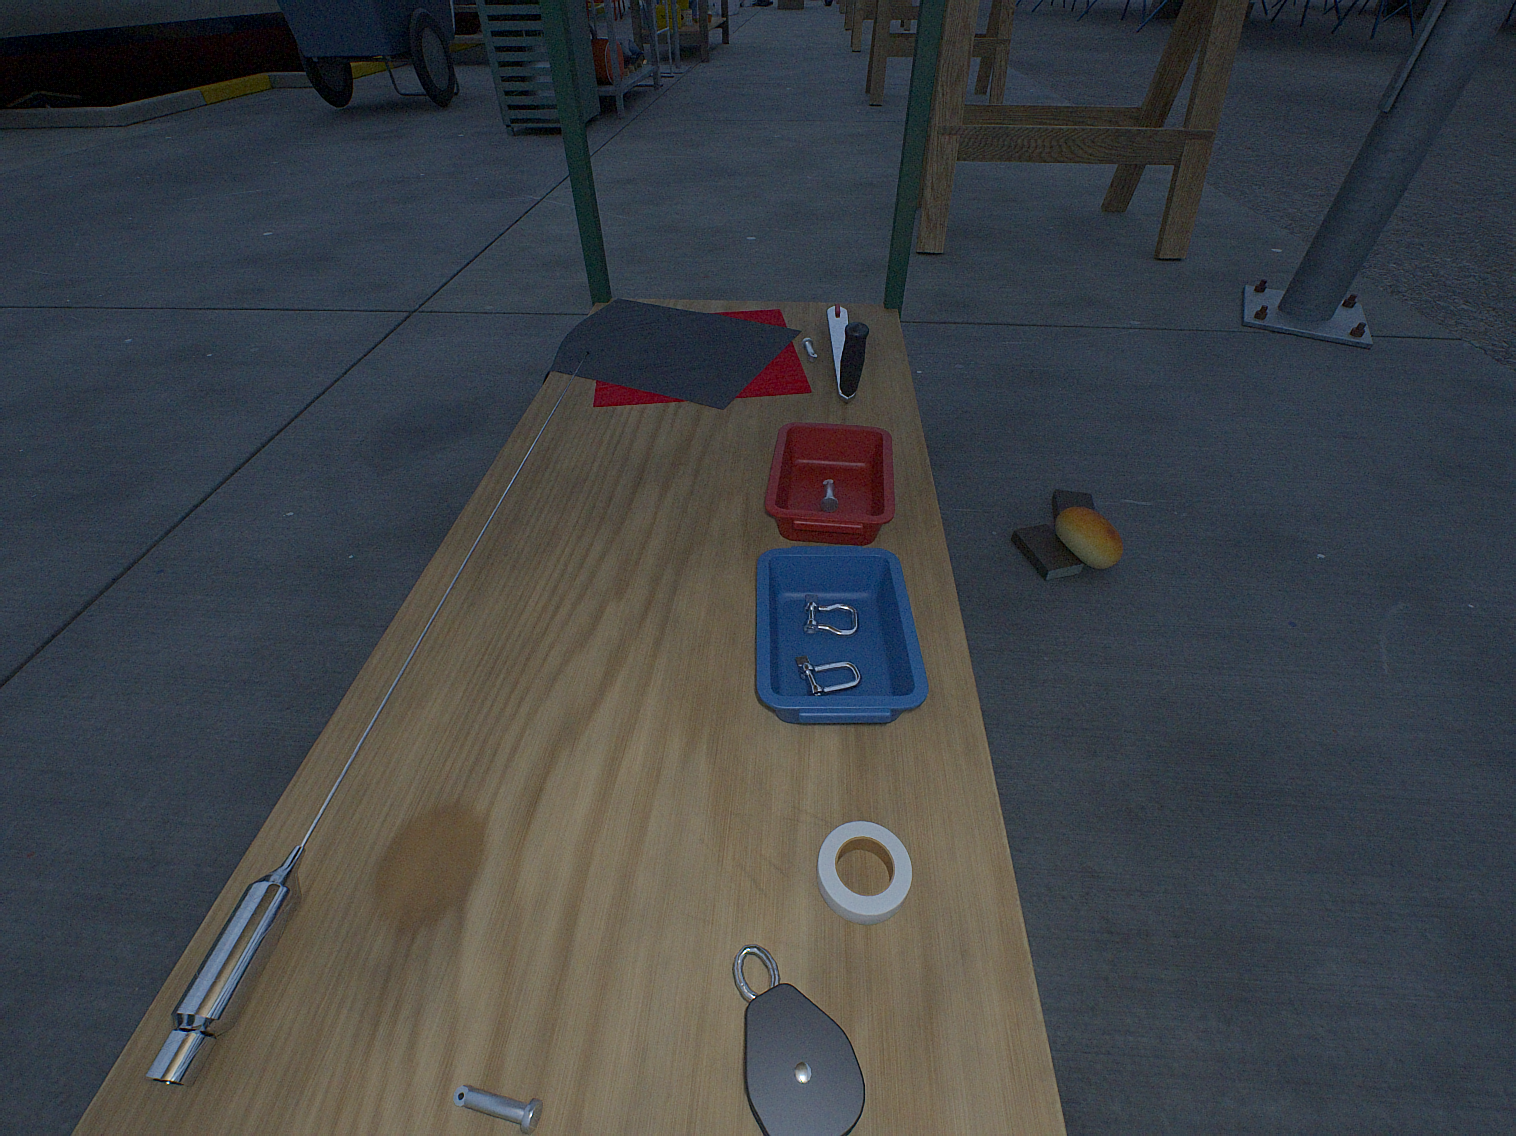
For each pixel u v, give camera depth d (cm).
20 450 127.0
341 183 276.3
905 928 43.4
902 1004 40.2
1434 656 87.7
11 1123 52.7
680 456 84.1
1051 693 83.8
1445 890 65.6
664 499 77.5
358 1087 37.3
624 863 46.6
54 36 371.7
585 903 44.7
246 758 77.5
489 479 80.7
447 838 48.0
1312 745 78.0
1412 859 68.0
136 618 94.1
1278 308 169.7
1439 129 136.1
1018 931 43.2
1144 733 79.4
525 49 354.4
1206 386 142.5
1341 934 62.8
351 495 115.3
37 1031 57.4
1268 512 110.5
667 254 206.1
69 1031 57.5
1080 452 123.9
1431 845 69.0
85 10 374.5
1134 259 201.5
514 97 332.7
